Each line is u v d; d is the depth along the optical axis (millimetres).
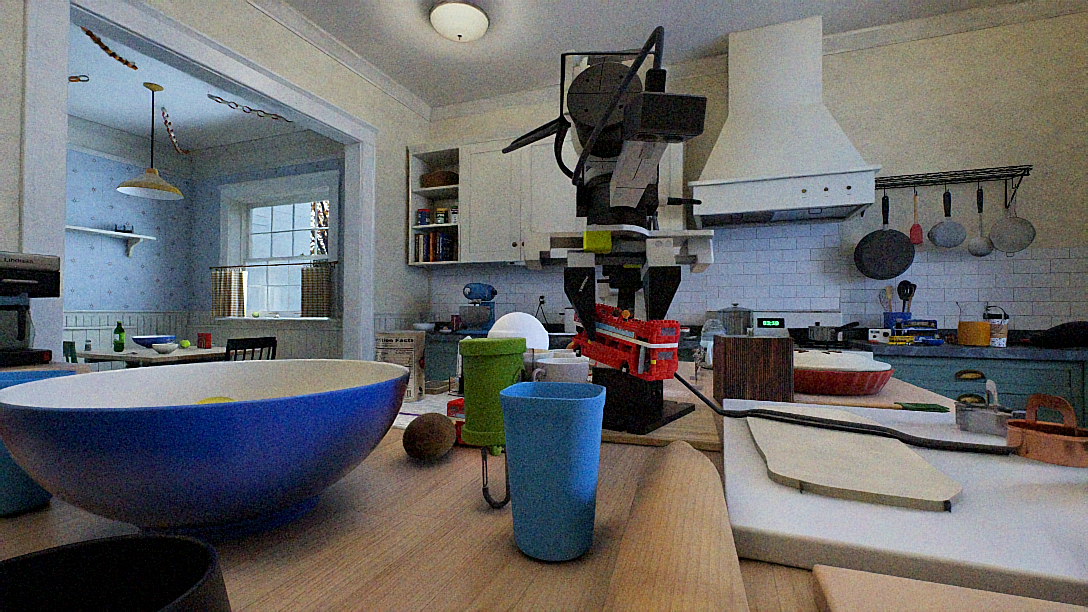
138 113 3946
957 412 553
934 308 2632
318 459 292
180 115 3982
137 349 3746
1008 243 2527
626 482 413
